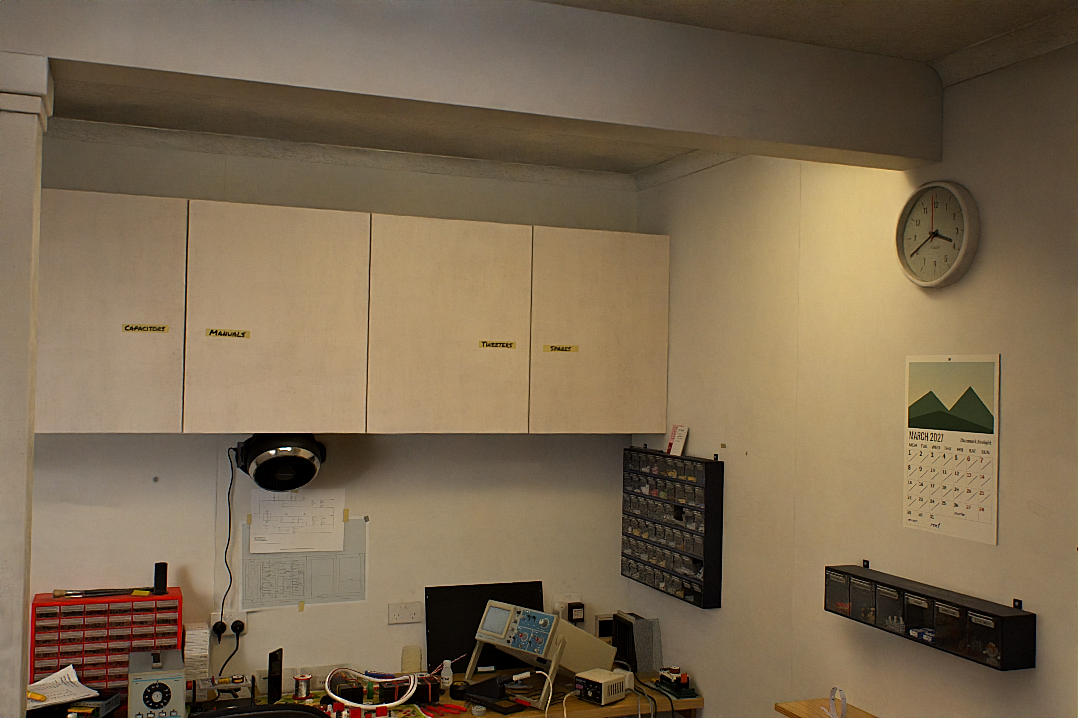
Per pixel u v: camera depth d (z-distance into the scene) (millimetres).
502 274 3559
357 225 3384
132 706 2935
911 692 2589
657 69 2263
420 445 3740
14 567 1815
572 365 3649
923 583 2556
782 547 3106
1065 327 2193
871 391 2755
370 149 3625
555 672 3363
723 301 3445
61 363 3072
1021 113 2315
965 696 2425
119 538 3384
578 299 3658
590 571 3973
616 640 3875
